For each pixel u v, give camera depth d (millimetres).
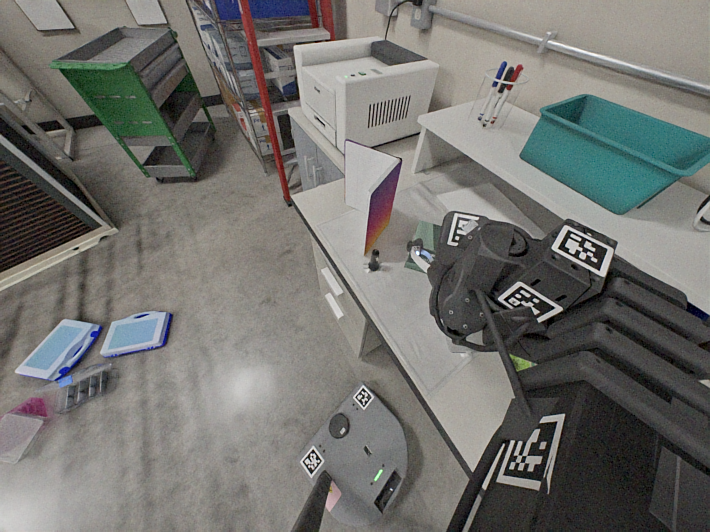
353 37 1319
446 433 412
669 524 85
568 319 157
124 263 1431
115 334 1141
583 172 493
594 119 573
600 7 561
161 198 1773
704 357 118
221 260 1472
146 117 1478
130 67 1280
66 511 837
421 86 870
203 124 2177
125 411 1007
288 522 840
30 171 1175
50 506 842
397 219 712
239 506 858
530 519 88
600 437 99
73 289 1320
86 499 855
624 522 85
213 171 1990
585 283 137
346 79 724
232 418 1007
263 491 883
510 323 185
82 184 1812
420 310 543
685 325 132
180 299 1311
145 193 1797
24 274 1346
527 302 172
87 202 1592
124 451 933
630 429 102
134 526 822
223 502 862
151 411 1011
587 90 632
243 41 1505
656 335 124
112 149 2111
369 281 582
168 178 1912
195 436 968
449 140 654
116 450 934
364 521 740
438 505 880
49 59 1931
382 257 627
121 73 1288
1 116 1389
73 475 889
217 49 1563
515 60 737
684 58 496
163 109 1928
